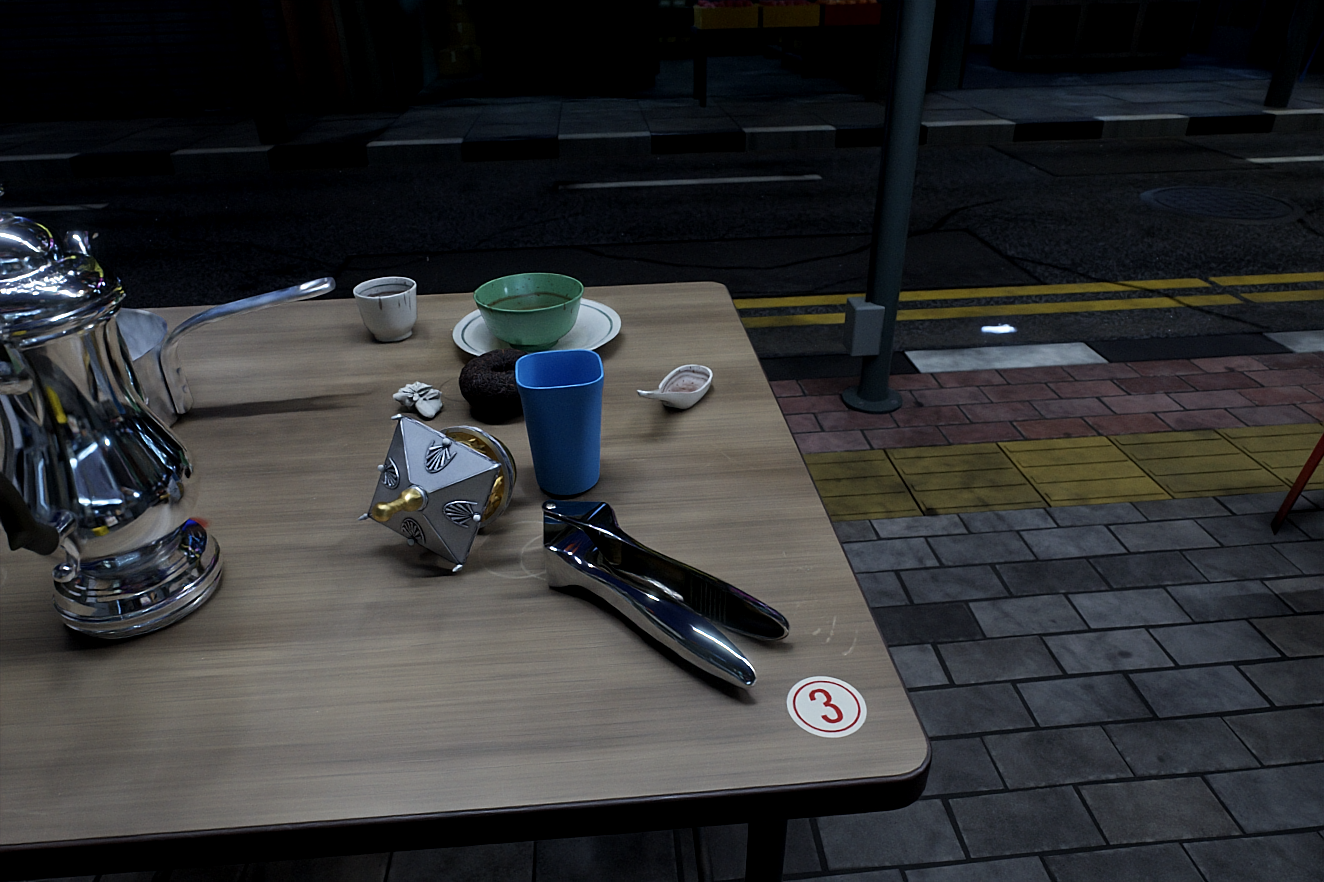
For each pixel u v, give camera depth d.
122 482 0.475
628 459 0.691
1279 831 1.190
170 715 0.463
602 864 1.173
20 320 0.417
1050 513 1.883
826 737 0.440
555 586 0.547
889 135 2.009
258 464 0.697
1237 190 4.289
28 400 0.441
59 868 0.402
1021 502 1.918
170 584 0.517
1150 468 2.028
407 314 0.905
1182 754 1.305
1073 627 1.559
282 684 0.482
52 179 5.180
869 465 2.079
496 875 1.160
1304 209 3.986
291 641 0.512
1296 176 4.548
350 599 0.546
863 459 2.097
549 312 0.829
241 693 0.476
